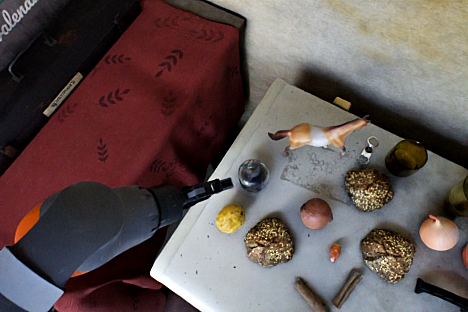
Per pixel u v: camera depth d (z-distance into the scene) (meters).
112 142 0.936
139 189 0.591
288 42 1.051
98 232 0.470
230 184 0.685
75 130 0.958
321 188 0.891
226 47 1.023
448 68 0.807
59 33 0.969
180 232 0.878
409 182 0.880
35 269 0.418
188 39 1.040
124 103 0.977
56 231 0.442
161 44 1.041
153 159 0.937
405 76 0.903
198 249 0.861
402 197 0.868
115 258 1.061
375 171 0.877
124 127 0.949
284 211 0.877
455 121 0.940
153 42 1.046
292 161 0.923
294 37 1.017
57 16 0.991
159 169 1.011
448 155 1.082
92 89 1.002
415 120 1.029
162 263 0.856
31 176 0.919
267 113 0.980
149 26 1.069
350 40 0.904
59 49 0.949
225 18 1.062
